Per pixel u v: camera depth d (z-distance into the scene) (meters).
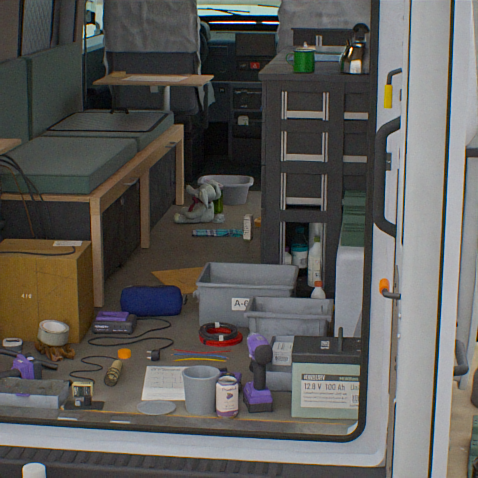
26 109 5.244
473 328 4.125
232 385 3.404
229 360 3.925
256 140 7.421
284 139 4.409
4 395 3.504
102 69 7.228
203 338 4.097
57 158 4.737
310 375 3.402
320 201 4.454
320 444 3.327
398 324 2.299
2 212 4.437
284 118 4.389
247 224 5.512
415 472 2.197
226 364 3.887
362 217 4.144
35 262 4.022
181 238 5.575
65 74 5.863
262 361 3.397
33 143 5.106
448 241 2.031
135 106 6.783
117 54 6.654
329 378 3.399
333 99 4.333
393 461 2.225
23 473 3.176
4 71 4.909
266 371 3.636
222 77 7.537
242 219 5.971
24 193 4.448
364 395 3.254
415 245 2.093
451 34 1.972
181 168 6.220
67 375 3.776
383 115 3.075
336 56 4.994
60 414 3.441
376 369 3.250
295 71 4.396
